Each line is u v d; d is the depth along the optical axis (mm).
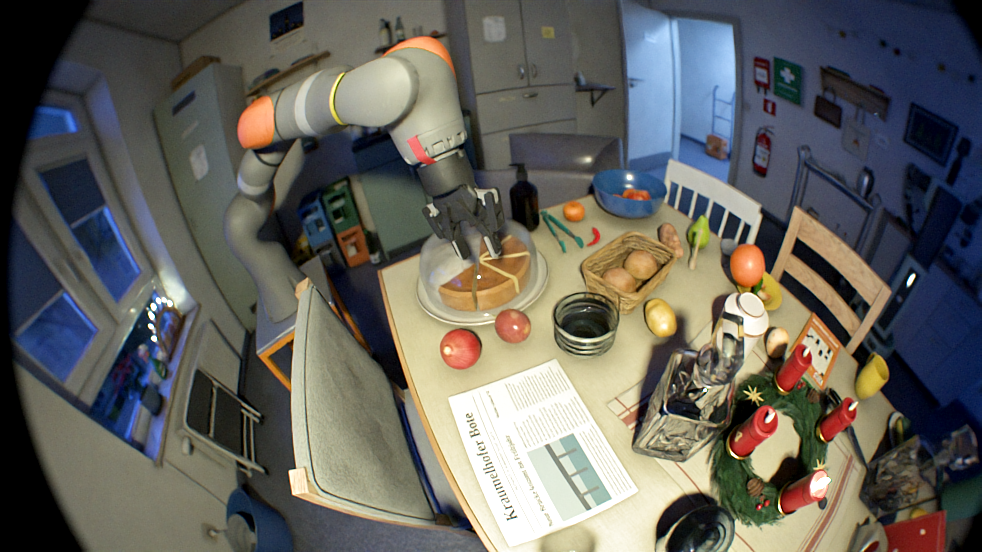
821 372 372
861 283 344
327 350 434
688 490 315
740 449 273
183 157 696
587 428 430
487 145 2005
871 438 182
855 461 177
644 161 2970
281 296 758
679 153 3569
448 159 389
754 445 252
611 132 2956
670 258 646
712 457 323
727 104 3140
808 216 486
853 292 1224
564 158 1689
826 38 600
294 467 926
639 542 269
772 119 1696
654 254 746
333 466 271
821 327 458
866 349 800
